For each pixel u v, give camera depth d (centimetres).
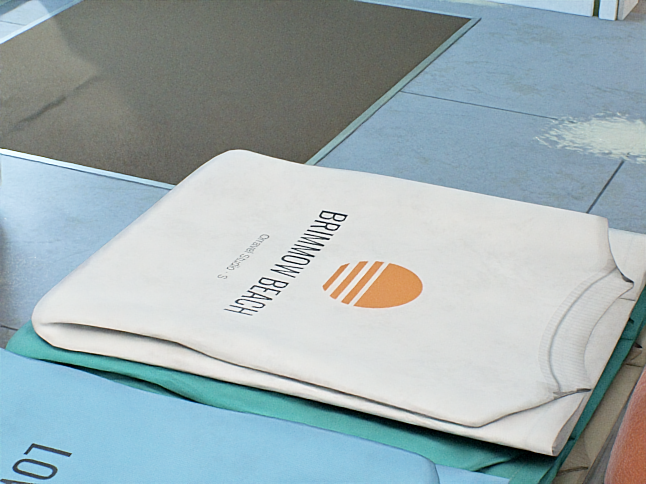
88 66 351.7
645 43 373.4
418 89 343.9
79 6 388.7
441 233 98.1
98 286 90.5
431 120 328.3
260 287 91.6
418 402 79.6
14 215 284.9
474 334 88.1
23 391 76.0
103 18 380.9
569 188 299.6
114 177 299.7
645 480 67.8
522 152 314.4
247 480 71.2
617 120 330.1
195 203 101.1
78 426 73.9
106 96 335.9
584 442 86.0
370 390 80.4
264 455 72.1
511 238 97.2
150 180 298.6
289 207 100.9
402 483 70.6
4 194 292.6
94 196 292.6
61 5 390.4
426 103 336.7
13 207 287.8
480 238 97.5
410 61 358.2
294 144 314.8
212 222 99.2
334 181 102.3
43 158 306.8
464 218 98.6
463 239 97.6
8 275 264.3
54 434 73.7
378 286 92.1
